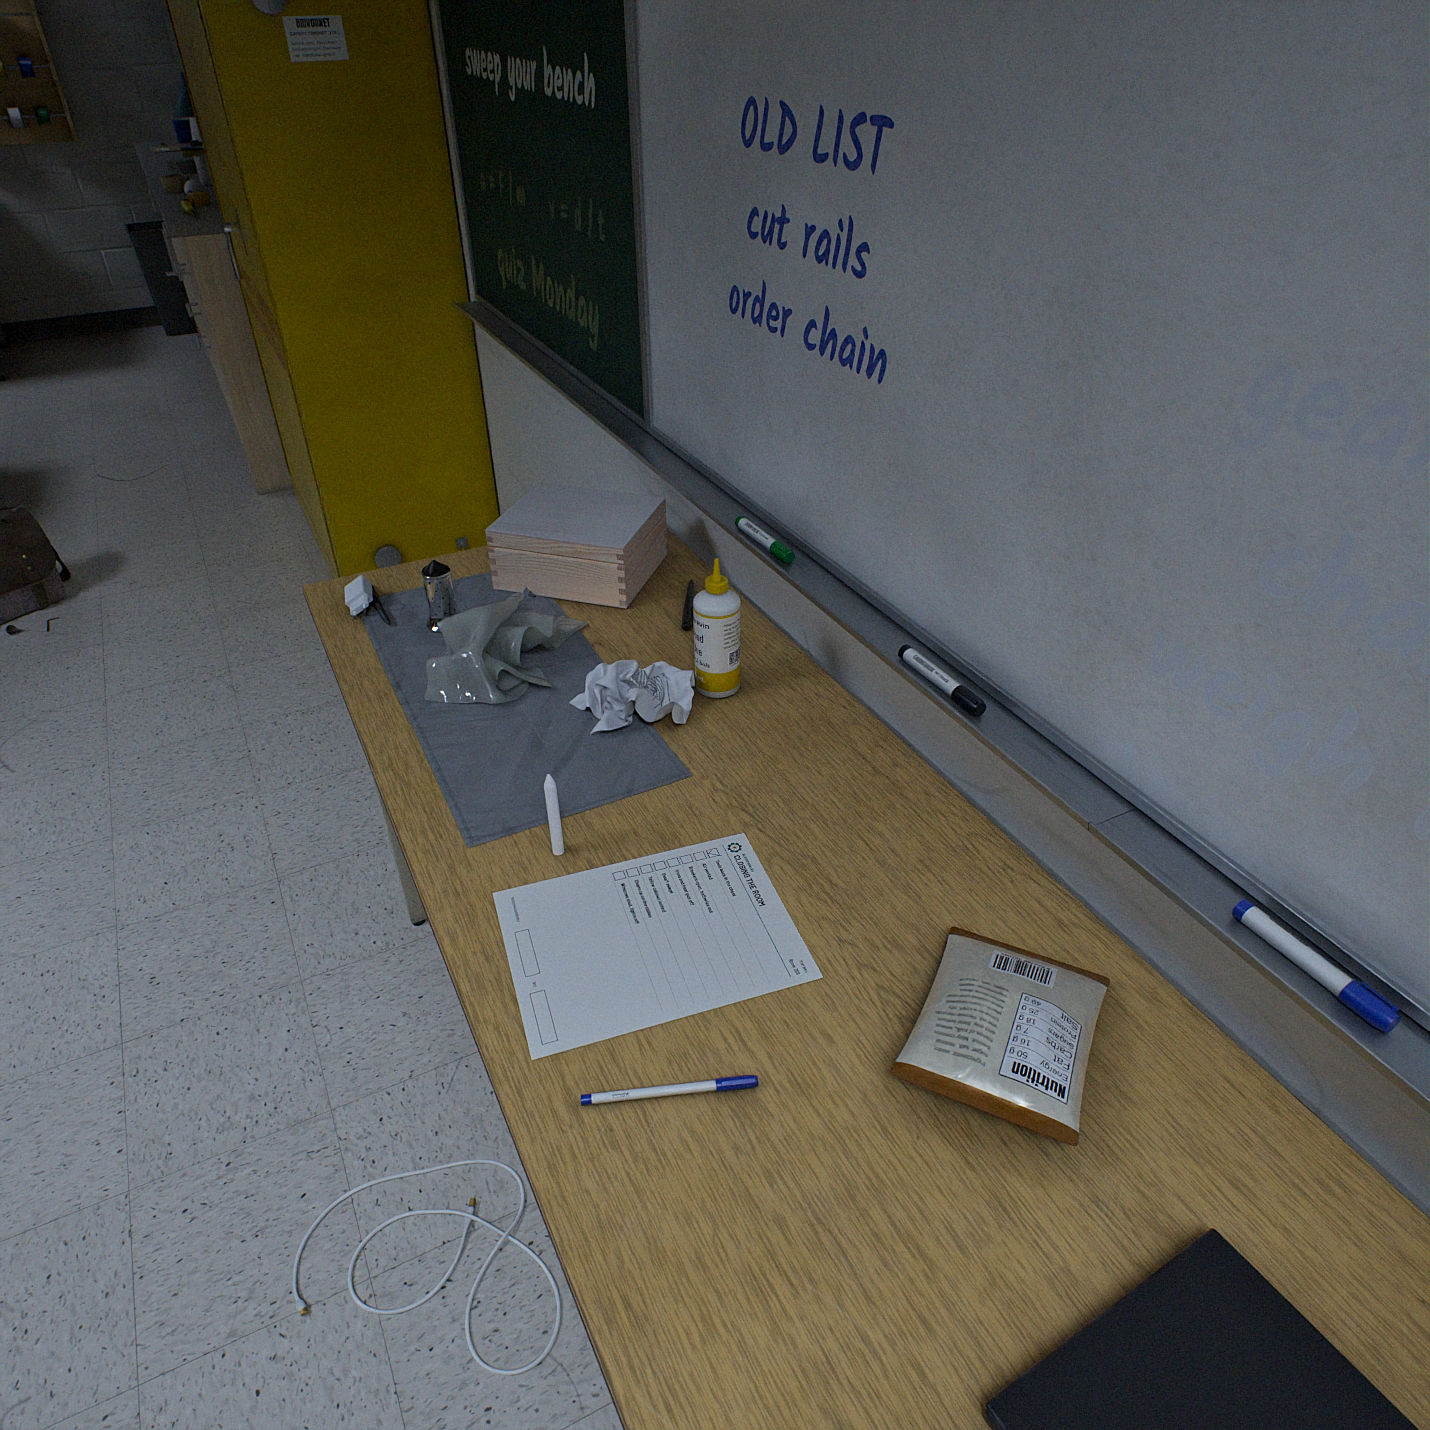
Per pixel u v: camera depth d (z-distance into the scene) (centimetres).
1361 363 66.3
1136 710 92.1
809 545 136.1
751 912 104.5
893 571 120.8
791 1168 82.1
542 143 183.9
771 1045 91.5
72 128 499.8
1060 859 109.8
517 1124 85.5
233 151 227.1
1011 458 97.8
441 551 292.4
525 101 185.8
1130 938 103.2
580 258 182.5
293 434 300.2
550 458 236.6
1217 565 80.3
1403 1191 82.3
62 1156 164.0
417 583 163.0
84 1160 163.4
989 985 89.6
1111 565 90.1
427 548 290.0
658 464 164.2
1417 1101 70.4
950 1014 87.3
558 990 96.7
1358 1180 80.7
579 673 141.0
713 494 154.4
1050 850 110.9
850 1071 89.3
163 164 431.7
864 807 117.7
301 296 243.1
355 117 229.5
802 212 117.6
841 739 128.3
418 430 271.8
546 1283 147.1
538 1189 80.9
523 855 111.9
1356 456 68.2
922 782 121.2
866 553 125.0
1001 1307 73.3
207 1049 180.2
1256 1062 89.6
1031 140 85.3
